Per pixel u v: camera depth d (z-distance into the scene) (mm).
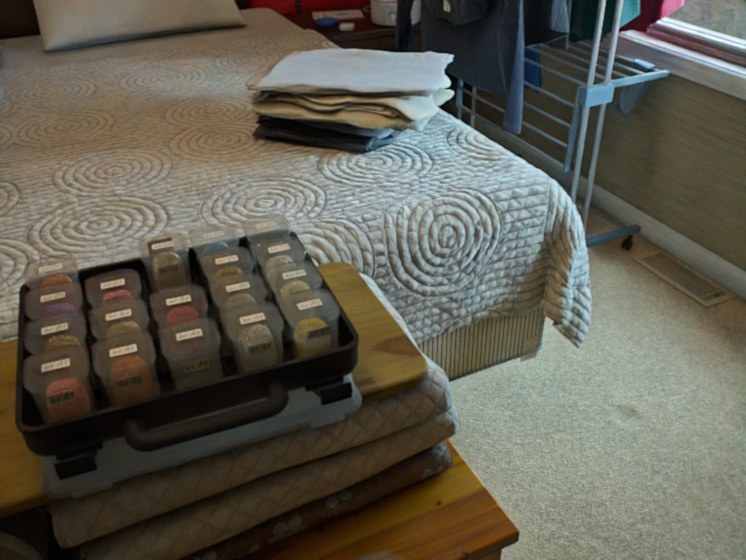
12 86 2181
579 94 2162
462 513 984
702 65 2232
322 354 774
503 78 2041
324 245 1364
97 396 785
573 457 1768
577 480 1708
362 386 872
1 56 2484
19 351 788
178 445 797
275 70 1755
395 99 1602
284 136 1754
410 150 1723
